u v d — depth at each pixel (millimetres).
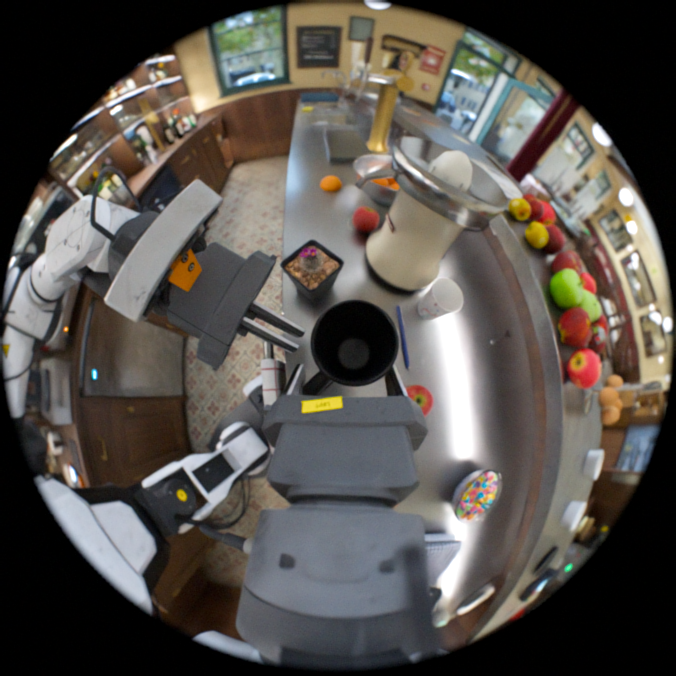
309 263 301
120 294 53
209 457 404
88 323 372
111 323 507
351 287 410
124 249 54
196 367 1184
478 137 1374
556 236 200
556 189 1470
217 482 393
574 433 154
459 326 405
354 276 417
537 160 801
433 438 339
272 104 1102
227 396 1156
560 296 191
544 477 160
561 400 171
